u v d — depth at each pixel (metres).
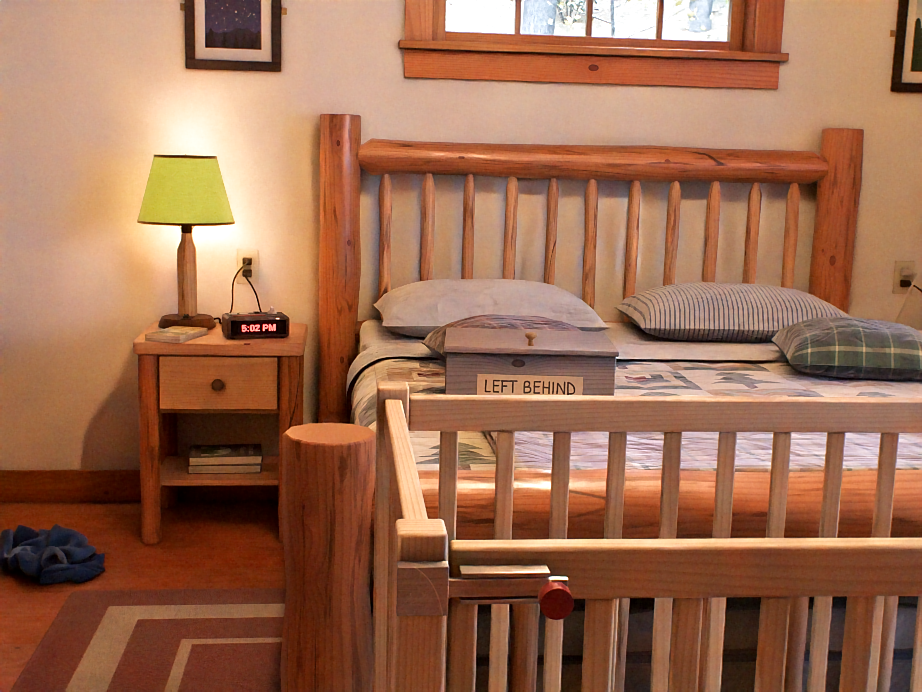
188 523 3.678
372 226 3.820
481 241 3.863
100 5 3.624
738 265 3.962
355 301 3.732
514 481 1.624
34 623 2.890
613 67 3.791
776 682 0.962
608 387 2.231
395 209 3.818
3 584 3.138
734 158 3.761
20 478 3.835
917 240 4.008
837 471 1.537
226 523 3.687
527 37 3.853
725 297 3.394
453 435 1.478
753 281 3.864
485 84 3.777
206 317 3.637
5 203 3.697
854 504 1.660
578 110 3.821
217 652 2.739
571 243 3.894
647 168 3.732
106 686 2.555
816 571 0.942
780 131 3.897
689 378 2.741
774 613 0.951
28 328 3.770
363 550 1.609
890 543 0.949
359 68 3.731
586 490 1.628
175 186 3.475
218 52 3.672
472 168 3.692
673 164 3.734
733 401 1.501
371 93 3.748
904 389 2.670
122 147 3.702
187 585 3.162
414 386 2.530
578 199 3.871
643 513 1.629
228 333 3.441
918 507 1.667
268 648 2.767
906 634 1.834
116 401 3.837
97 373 3.816
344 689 1.619
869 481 1.676
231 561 3.352
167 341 3.373
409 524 0.916
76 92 3.661
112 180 3.716
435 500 1.600
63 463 3.855
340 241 3.665
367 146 3.655
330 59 3.717
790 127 3.898
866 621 0.961
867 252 3.998
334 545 1.580
